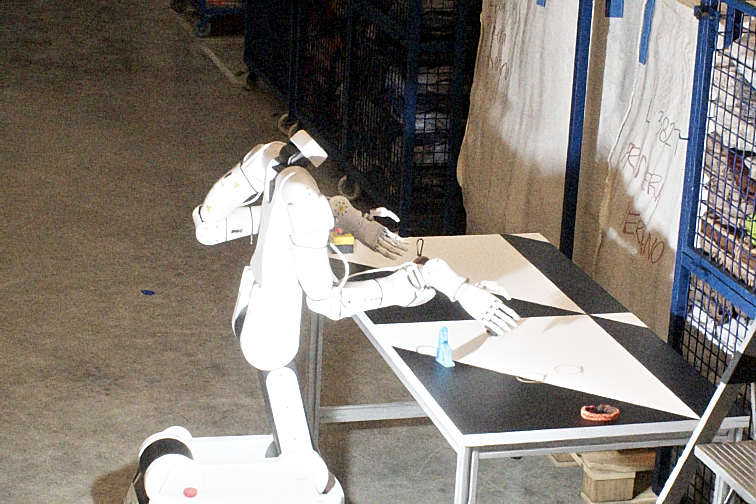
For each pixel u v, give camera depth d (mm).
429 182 8778
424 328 5713
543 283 6151
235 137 10781
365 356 7717
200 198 9648
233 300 8262
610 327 5797
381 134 9131
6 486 6424
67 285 8338
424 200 8818
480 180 8014
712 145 5814
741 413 5205
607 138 7504
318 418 6593
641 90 6810
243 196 5705
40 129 10753
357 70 9506
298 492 5600
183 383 7358
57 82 11814
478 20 8626
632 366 5500
